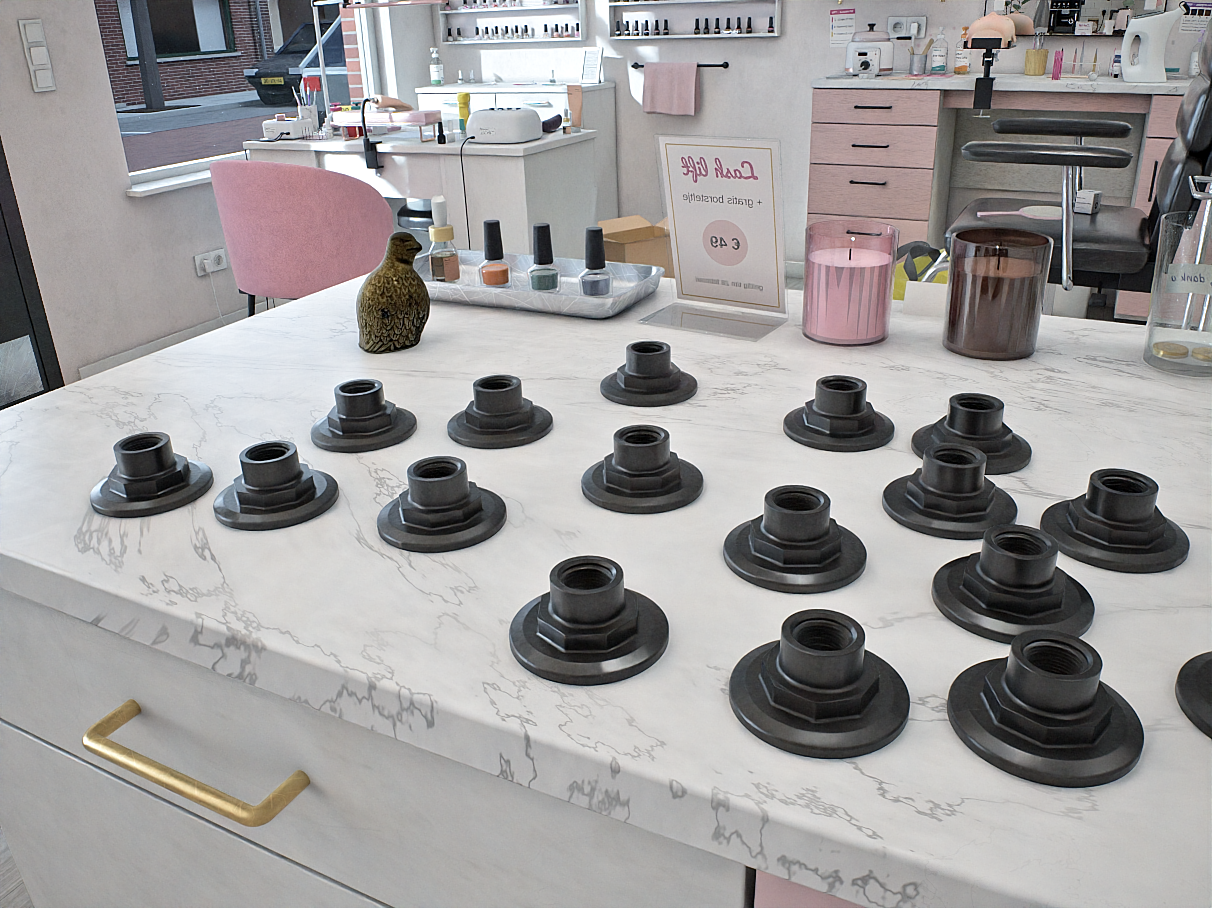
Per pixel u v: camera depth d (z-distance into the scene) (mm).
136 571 476
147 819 591
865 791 326
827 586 438
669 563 467
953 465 483
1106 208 2472
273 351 793
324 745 464
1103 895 282
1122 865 292
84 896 696
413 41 4724
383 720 398
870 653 387
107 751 500
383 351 777
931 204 3657
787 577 440
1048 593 404
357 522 516
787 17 4051
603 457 581
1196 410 616
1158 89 3140
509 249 3131
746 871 367
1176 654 386
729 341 775
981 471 485
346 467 580
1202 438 576
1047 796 320
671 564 466
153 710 531
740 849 331
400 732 396
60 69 3156
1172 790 319
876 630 411
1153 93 3152
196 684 498
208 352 798
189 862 587
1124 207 2503
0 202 3056
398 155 3211
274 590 456
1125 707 349
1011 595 403
